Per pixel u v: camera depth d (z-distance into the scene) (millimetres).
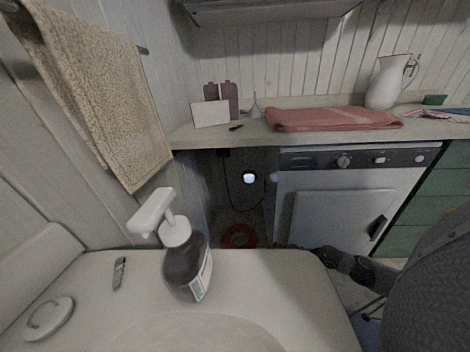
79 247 275
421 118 633
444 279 165
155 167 389
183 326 216
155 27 562
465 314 133
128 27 435
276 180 682
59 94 226
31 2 178
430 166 607
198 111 644
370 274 455
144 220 118
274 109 731
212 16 717
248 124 695
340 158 578
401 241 838
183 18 805
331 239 801
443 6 779
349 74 941
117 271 241
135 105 325
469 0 766
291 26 833
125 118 300
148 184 496
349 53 890
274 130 554
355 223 732
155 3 566
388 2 777
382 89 795
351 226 744
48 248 233
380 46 870
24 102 227
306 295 208
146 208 130
